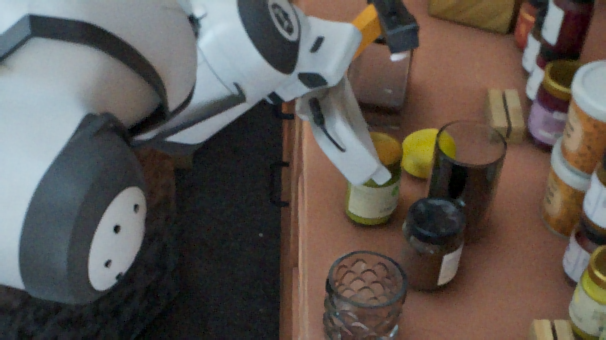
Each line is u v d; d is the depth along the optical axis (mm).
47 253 608
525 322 1154
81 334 2083
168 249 2249
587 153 1149
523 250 1229
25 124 625
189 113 978
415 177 1303
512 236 1244
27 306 1871
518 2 1549
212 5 955
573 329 1142
